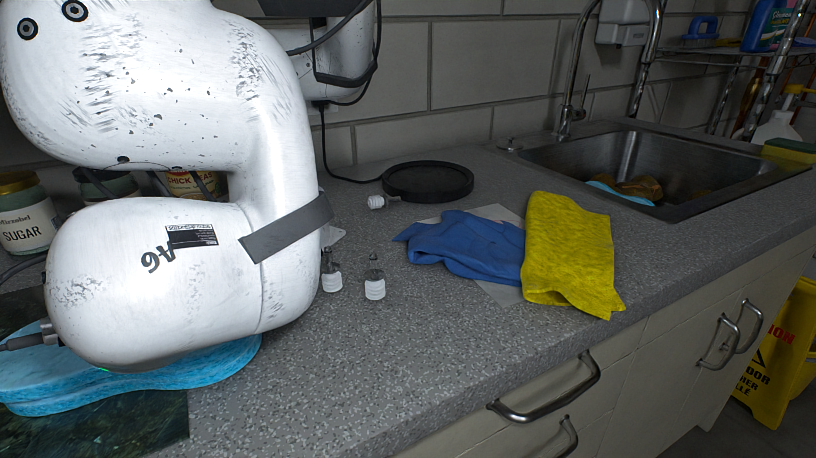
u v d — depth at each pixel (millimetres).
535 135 1075
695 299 666
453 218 591
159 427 317
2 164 606
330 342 402
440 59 893
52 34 145
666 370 759
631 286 478
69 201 667
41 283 499
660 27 791
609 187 945
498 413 488
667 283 482
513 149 960
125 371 211
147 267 155
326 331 416
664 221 619
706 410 1113
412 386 352
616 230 602
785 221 621
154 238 160
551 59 1053
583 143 1058
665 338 676
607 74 1183
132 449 301
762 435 1259
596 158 1108
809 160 843
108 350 153
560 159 1036
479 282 488
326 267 464
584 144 1061
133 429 316
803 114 1947
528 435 564
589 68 1136
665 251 547
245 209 203
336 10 300
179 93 166
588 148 1076
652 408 826
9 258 553
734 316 833
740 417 1316
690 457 1200
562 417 598
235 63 178
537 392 518
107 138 161
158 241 161
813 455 1200
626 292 468
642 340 626
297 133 201
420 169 808
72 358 324
